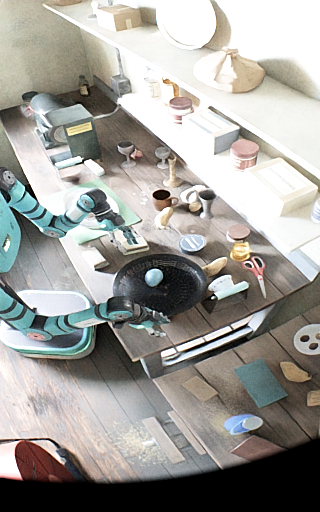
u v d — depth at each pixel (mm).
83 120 1800
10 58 2504
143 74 1909
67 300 1841
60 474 833
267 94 958
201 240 1365
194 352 1490
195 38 1242
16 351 1635
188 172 1780
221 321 1061
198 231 1451
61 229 1421
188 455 1012
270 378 813
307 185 961
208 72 991
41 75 2652
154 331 958
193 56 1228
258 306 1084
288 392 755
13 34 2415
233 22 1094
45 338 1002
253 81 956
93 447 1132
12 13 2331
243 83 944
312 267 1098
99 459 1052
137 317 914
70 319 968
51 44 2544
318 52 832
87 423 1288
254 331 1535
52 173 1912
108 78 2443
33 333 995
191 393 828
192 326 1065
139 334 1069
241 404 758
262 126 837
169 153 1783
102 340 1799
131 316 910
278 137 792
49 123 1786
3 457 754
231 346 1627
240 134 1321
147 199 1661
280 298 1094
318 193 1007
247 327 1564
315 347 871
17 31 2413
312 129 797
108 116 2322
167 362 1462
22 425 1286
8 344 1601
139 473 937
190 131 1320
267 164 1068
